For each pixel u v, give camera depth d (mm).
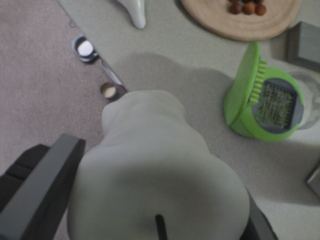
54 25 1269
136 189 53
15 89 1249
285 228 305
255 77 189
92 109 1240
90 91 1246
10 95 1247
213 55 319
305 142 312
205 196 51
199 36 321
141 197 56
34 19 1273
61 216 55
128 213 56
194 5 307
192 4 307
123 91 1245
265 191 308
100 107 1241
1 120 1239
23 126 1236
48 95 1246
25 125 1236
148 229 58
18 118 1239
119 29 322
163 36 321
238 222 50
